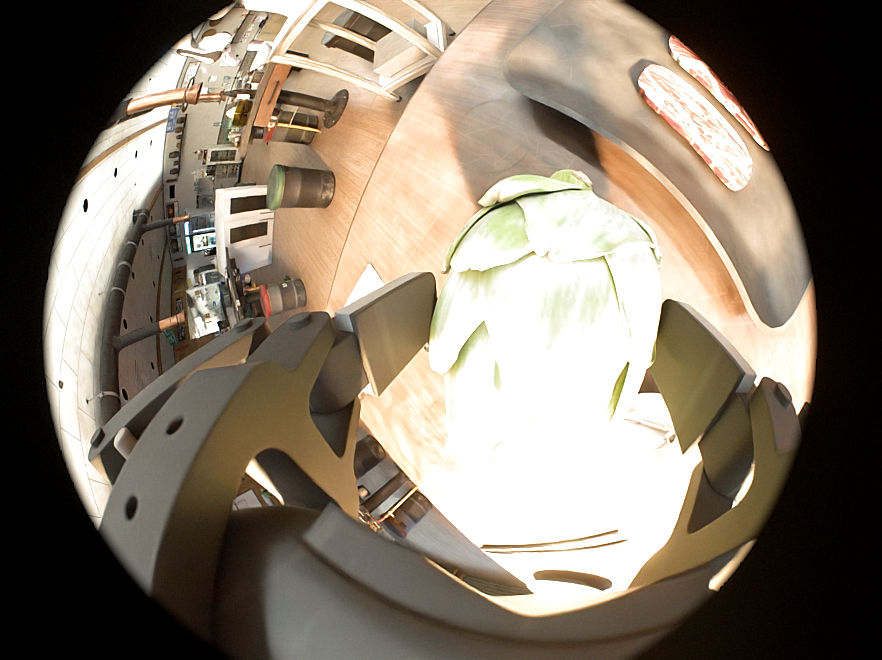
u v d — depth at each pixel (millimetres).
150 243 2123
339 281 248
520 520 180
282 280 2509
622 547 102
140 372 1396
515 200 51
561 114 71
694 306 62
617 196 74
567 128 74
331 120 1121
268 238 2419
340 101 1002
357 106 957
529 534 178
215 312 7189
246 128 545
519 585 1471
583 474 126
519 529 186
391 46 436
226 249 1751
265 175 2344
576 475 130
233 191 1544
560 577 163
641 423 92
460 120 107
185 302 4113
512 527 192
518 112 85
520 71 59
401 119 131
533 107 78
